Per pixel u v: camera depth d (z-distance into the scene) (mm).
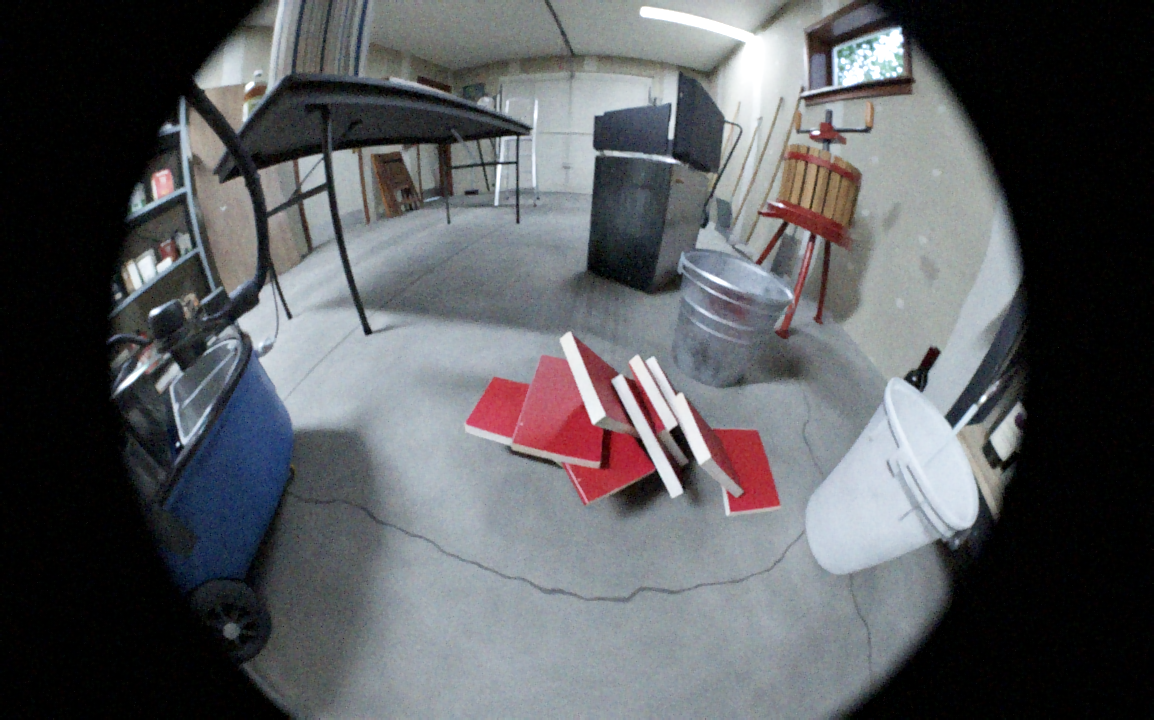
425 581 247
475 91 2995
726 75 1832
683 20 1150
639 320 814
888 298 601
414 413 487
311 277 1140
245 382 195
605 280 1047
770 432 474
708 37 1382
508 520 344
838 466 284
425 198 3694
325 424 423
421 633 181
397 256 1299
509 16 1386
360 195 2211
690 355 586
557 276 1056
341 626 141
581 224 1910
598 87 2867
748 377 619
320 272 1195
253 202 201
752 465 398
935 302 329
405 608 205
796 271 1359
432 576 256
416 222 2134
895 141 312
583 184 3888
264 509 168
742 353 510
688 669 152
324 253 1575
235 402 165
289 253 1317
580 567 293
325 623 131
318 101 243
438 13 1051
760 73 1189
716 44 1472
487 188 3779
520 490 386
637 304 898
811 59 553
